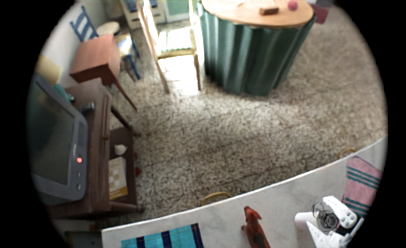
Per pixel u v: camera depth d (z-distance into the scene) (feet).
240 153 4.415
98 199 2.092
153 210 3.759
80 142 2.056
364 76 5.886
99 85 2.829
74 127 1.995
